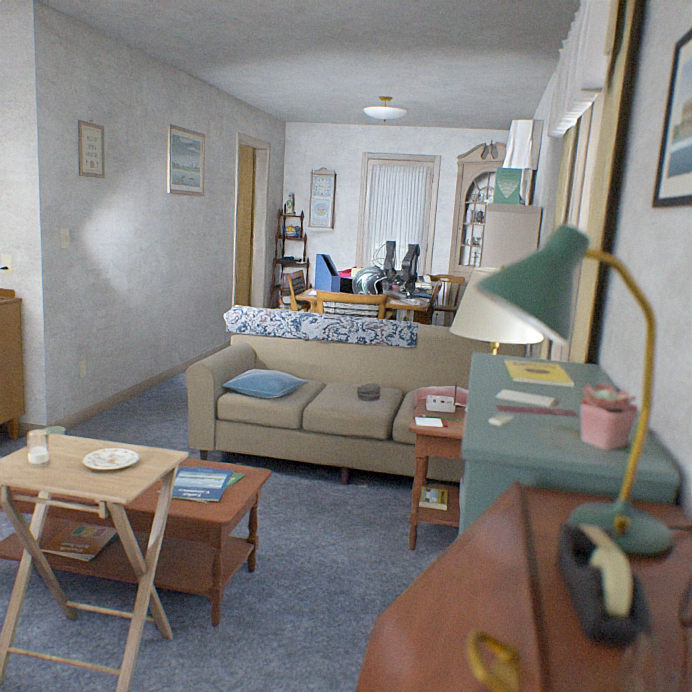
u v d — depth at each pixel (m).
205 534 2.225
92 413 4.368
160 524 2.014
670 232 1.228
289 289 7.855
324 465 3.804
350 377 4.023
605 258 0.780
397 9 3.264
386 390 3.860
